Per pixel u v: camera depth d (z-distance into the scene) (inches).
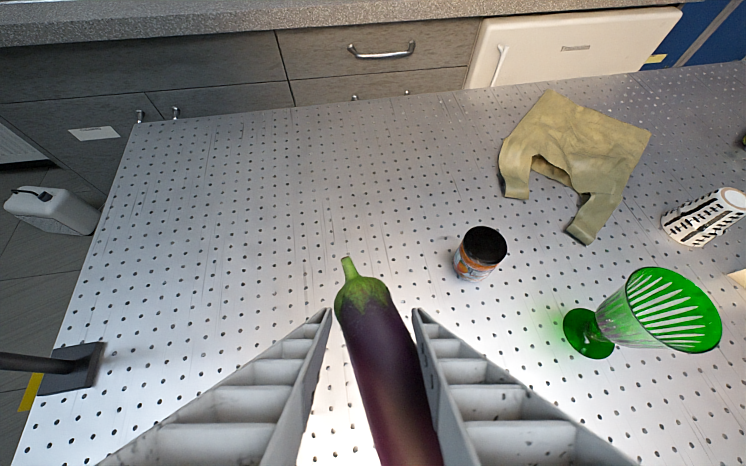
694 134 26.74
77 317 17.66
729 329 17.87
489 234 17.43
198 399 3.38
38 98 28.69
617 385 16.22
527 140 24.03
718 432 15.18
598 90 29.89
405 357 5.44
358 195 22.64
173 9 23.84
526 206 22.34
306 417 3.91
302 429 3.86
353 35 28.39
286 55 28.98
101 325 17.44
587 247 20.61
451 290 18.87
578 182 23.41
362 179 23.46
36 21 22.55
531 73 33.43
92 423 14.99
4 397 40.33
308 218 21.50
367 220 21.49
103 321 17.56
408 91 34.53
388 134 26.15
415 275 19.35
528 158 23.41
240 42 27.33
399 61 31.35
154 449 2.94
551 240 20.86
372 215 21.72
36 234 53.28
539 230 21.27
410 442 4.82
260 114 27.26
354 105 28.12
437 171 24.01
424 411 5.04
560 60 32.60
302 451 14.53
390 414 5.03
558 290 18.97
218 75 29.57
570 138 25.47
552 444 3.09
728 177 24.14
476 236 17.35
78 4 24.03
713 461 14.57
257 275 19.19
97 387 15.81
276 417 3.65
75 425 14.93
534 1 26.92
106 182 39.11
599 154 24.84
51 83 27.73
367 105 28.15
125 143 34.52
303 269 19.45
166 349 16.82
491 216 21.83
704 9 36.79
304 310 18.07
